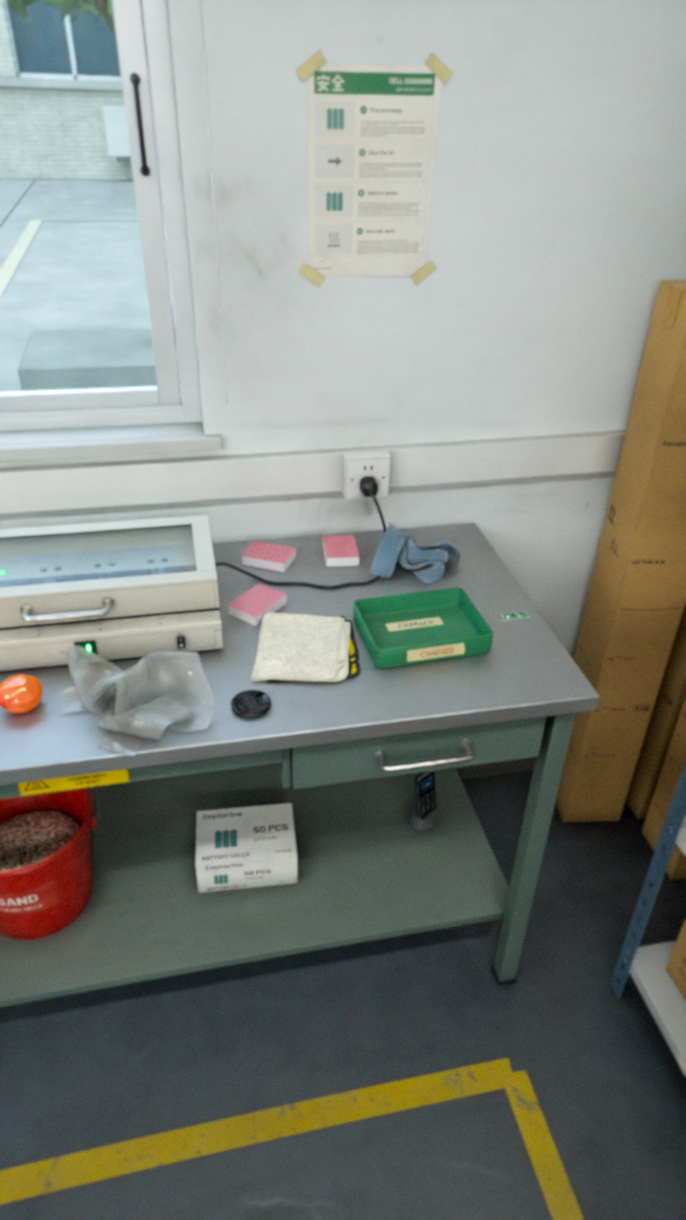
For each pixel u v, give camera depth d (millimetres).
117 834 1778
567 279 1496
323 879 1691
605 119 1363
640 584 1672
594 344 1576
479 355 1541
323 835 1786
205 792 1883
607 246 1478
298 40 1220
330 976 1709
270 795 1879
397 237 1394
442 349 1520
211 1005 1654
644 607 1704
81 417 1521
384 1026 1625
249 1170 1418
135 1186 1397
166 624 1287
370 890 1671
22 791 1167
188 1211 1369
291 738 1181
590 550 1850
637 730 1902
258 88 1242
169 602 1301
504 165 1369
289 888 1671
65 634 1259
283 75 1239
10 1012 1637
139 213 1366
